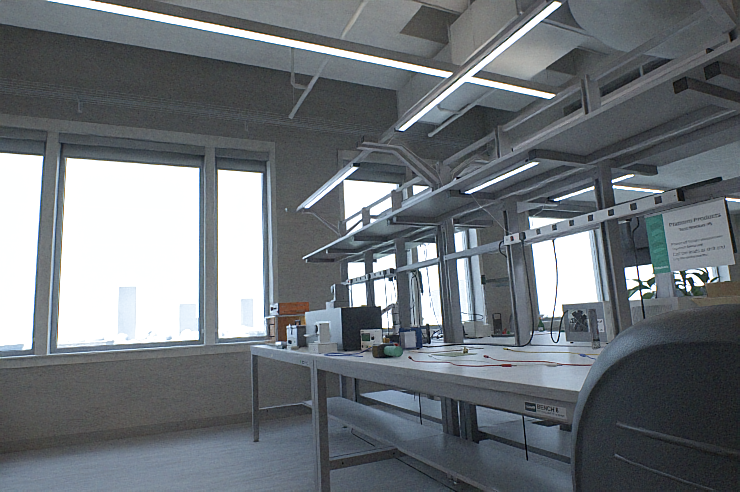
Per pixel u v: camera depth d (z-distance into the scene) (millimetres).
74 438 4223
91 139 4737
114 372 4451
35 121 4509
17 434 4055
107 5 2736
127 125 4877
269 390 5026
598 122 1581
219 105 5328
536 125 6009
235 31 3062
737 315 305
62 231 4633
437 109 5236
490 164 2003
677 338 339
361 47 3421
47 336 4311
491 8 3743
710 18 3445
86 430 4276
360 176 6068
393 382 1690
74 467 3481
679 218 1635
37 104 4556
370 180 6113
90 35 4194
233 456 3595
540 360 1570
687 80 1283
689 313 339
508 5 3559
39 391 4176
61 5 3781
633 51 1828
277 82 5679
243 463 3395
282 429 4452
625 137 1735
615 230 1917
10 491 2980
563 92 2149
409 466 3123
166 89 5108
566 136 1695
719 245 1512
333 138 5869
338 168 5809
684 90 1289
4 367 4089
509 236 2365
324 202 5670
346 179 5969
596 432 435
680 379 340
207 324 4920
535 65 4209
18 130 4476
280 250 5340
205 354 4820
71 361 4309
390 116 6286
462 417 2899
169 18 2891
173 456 3675
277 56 4721
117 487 2983
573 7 3403
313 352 2646
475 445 2511
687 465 338
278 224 5382
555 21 3580
